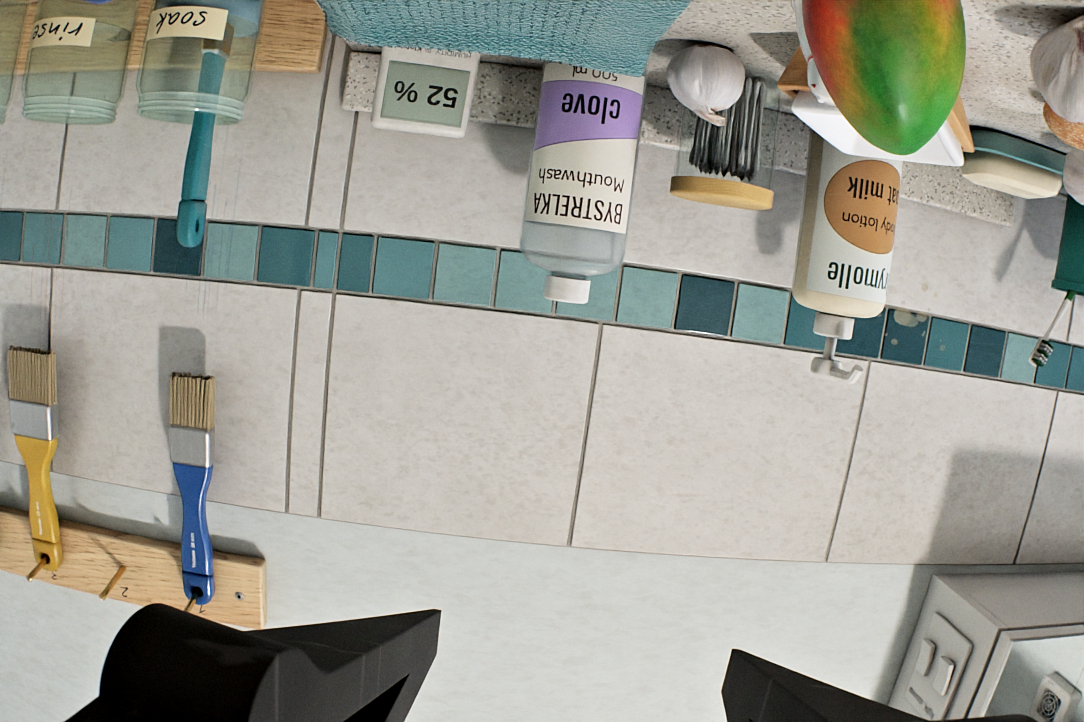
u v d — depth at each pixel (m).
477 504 0.640
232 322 0.600
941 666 0.619
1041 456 0.667
